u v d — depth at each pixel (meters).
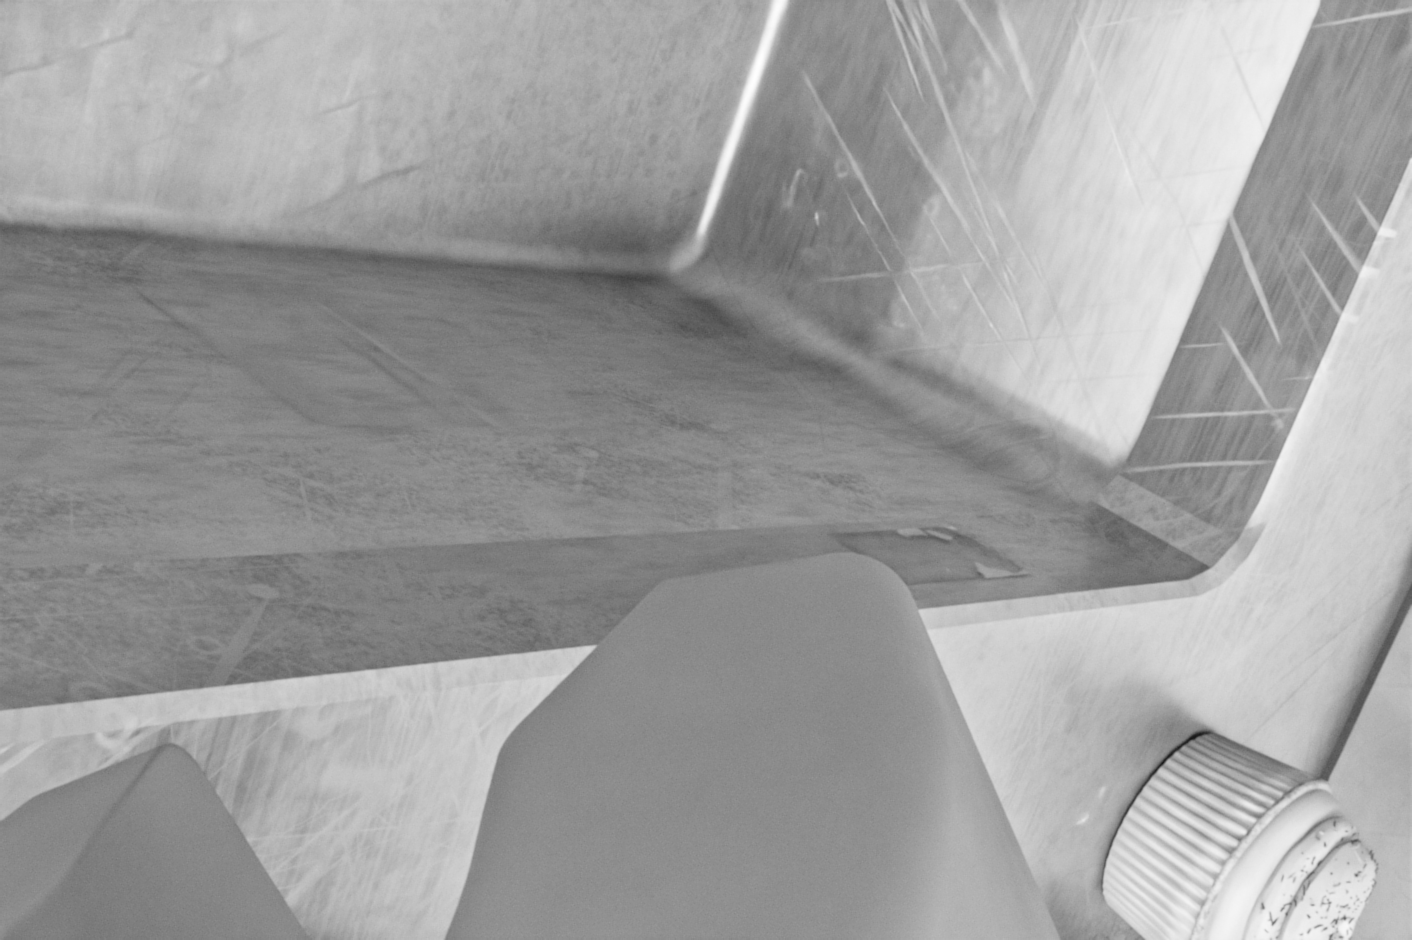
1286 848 0.508
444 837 0.337
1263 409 0.510
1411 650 0.600
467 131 0.550
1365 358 0.510
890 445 0.534
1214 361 0.519
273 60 0.498
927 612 0.420
